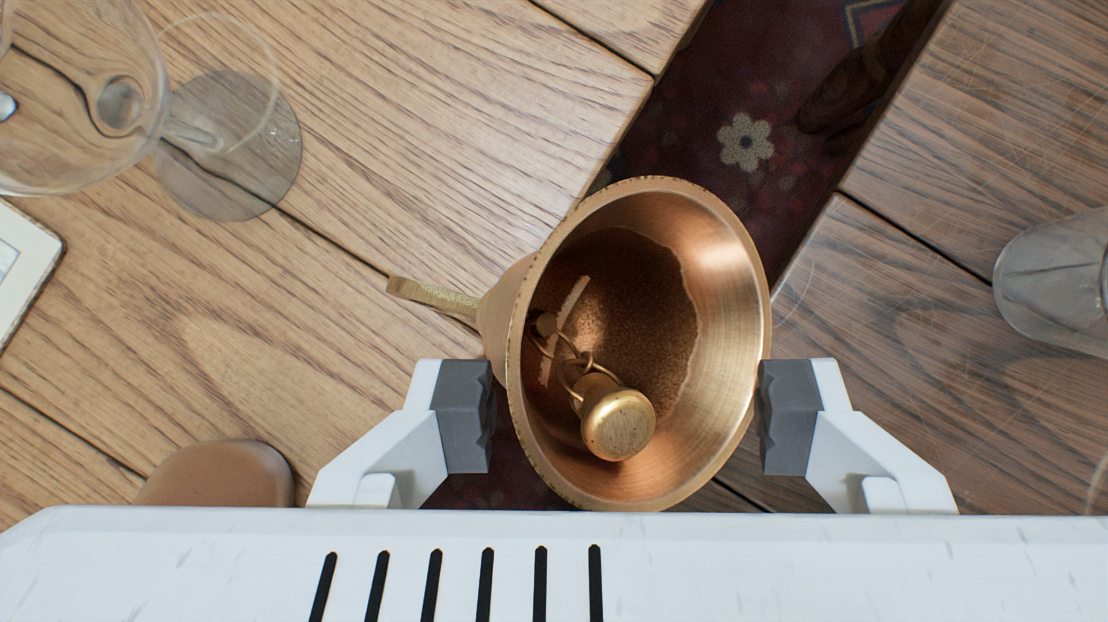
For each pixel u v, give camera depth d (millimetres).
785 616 109
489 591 114
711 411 177
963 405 397
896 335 397
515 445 1151
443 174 402
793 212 1128
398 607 113
